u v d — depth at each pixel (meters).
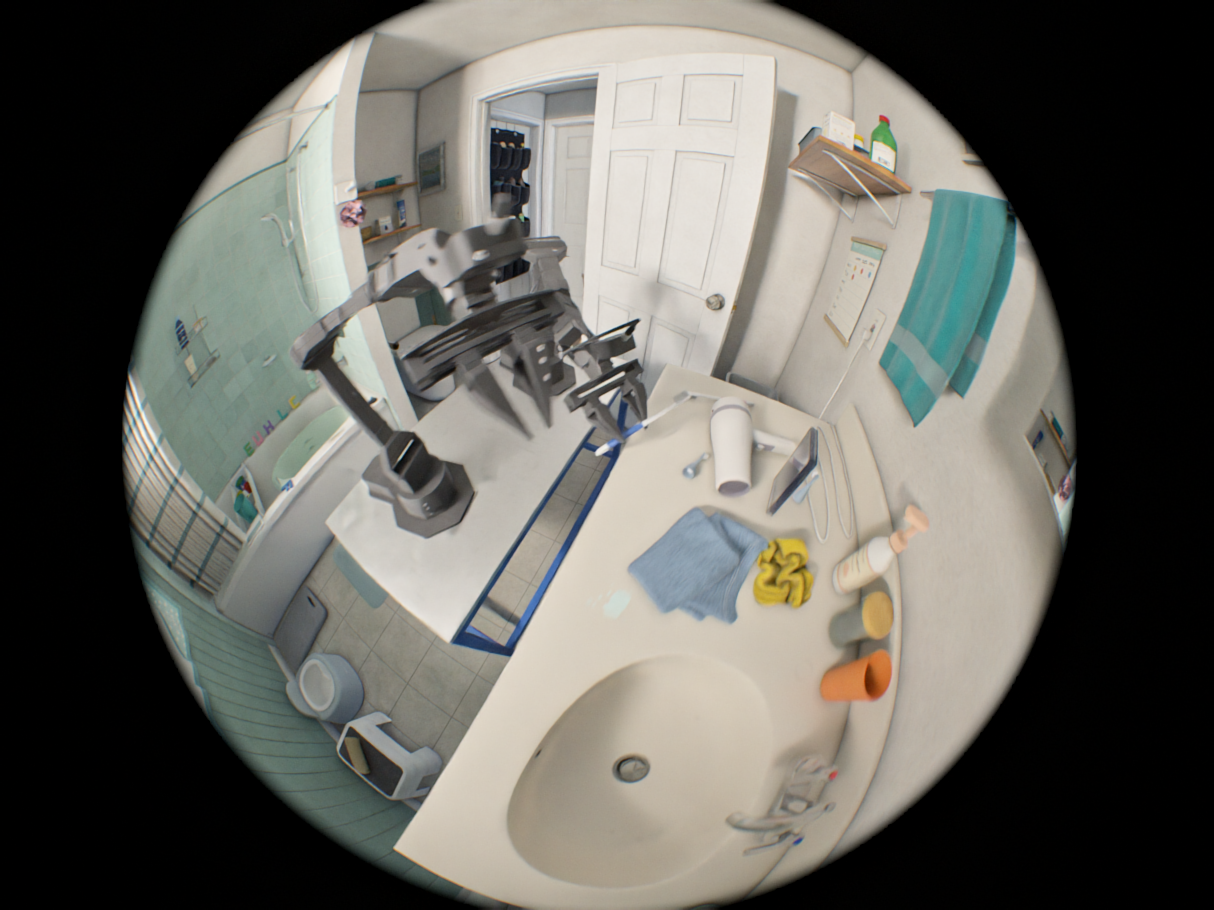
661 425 0.600
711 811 0.161
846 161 0.296
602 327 1.511
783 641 0.309
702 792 0.211
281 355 0.954
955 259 0.125
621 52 0.426
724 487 0.474
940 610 0.152
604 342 0.387
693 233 0.883
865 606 0.252
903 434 0.370
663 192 0.845
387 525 0.533
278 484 0.895
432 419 0.770
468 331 0.225
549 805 0.202
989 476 0.129
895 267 0.384
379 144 0.757
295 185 0.411
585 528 0.432
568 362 1.004
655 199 0.886
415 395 1.925
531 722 0.237
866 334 0.532
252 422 0.854
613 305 1.377
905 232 0.299
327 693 0.532
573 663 0.297
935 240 0.159
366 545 0.491
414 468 0.502
